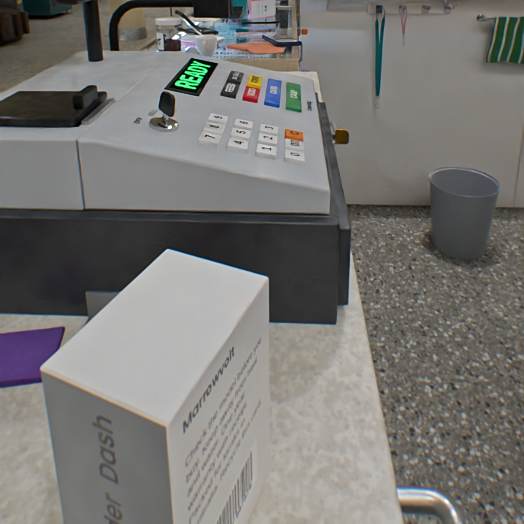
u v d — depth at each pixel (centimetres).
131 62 73.0
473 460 126.5
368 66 232.2
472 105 234.1
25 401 38.9
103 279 46.4
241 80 69.5
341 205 48.9
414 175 244.8
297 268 44.9
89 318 47.1
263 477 32.4
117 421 21.9
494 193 209.1
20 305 47.7
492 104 233.4
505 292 186.7
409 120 237.8
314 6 226.5
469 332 167.8
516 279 193.8
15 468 33.9
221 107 58.7
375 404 38.3
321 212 44.7
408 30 226.8
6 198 46.2
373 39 228.8
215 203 45.1
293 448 35.1
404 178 245.5
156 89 60.3
